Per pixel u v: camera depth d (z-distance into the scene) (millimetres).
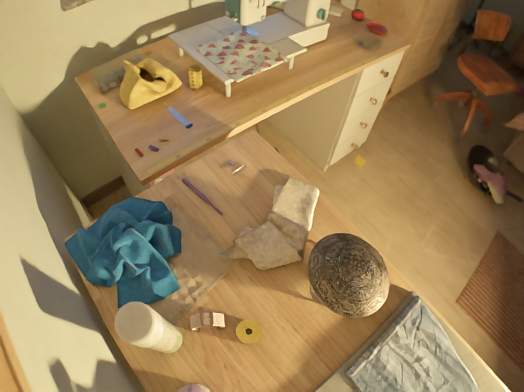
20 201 533
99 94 967
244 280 618
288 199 711
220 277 618
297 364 532
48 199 802
